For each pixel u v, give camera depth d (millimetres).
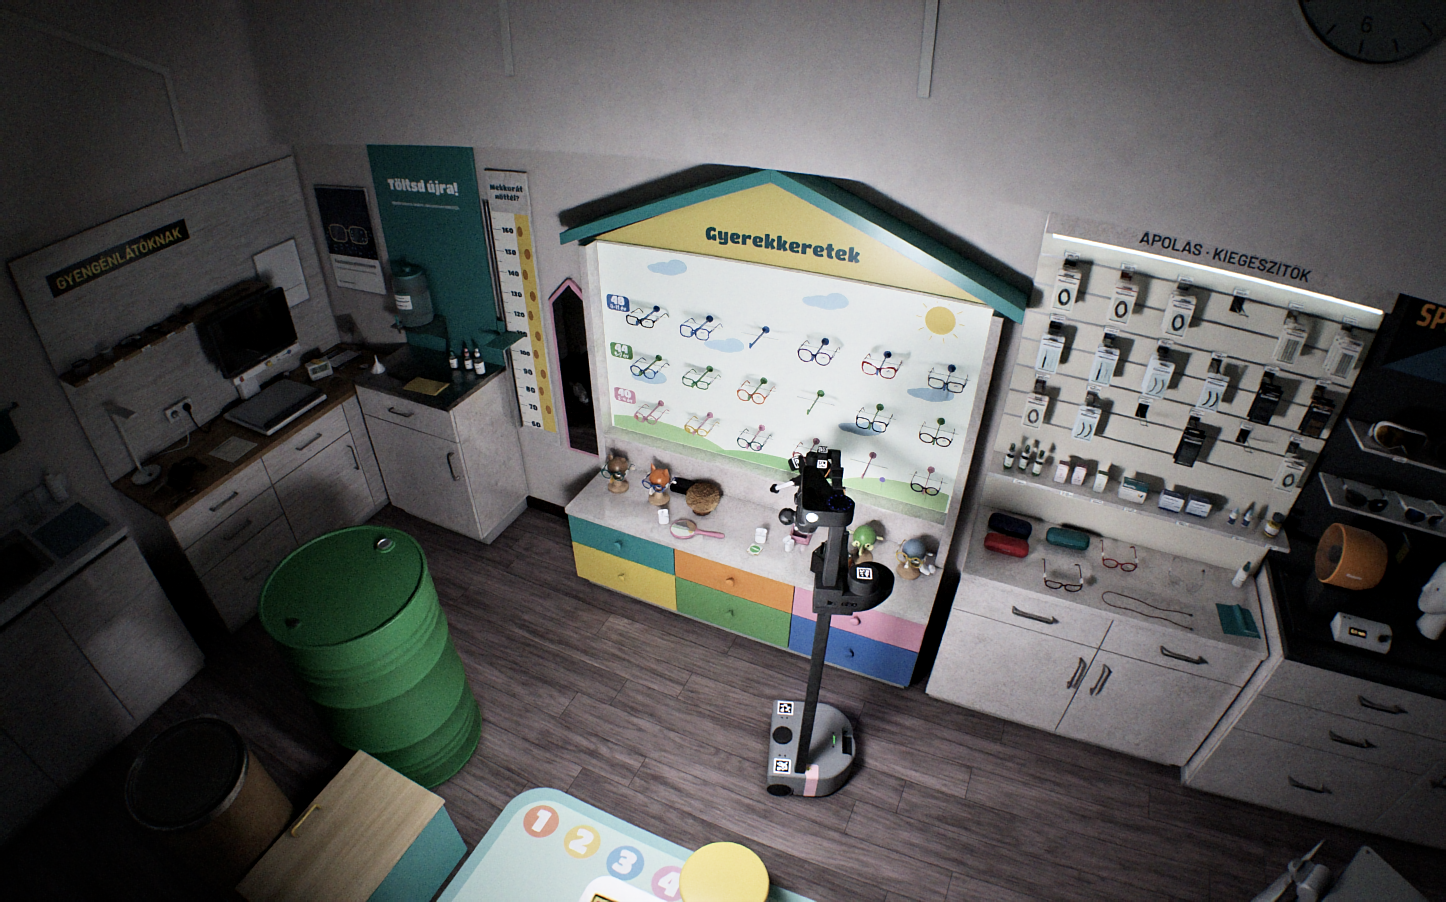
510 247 3055
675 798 2585
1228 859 2225
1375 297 1701
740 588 2984
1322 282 1759
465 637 3222
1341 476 1989
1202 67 1397
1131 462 2375
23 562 2395
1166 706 2367
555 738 2796
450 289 3345
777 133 1943
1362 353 1824
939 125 1748
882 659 2856
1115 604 2288
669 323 2881
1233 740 2215
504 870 2329
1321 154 1364
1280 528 2195
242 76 2618
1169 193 1581
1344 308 1791
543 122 2228
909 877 2305
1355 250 1428
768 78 1866
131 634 2556
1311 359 1913
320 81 2514
